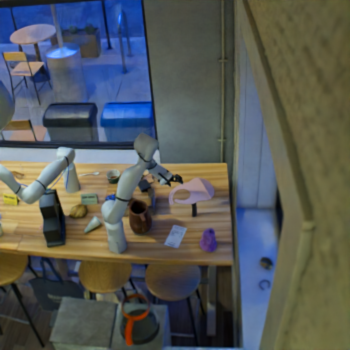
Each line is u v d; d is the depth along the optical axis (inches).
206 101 120.56
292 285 33.42
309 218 30.06
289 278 34.14
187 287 87.60
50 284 94.93
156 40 114.44
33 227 94.31
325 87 27.85
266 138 94.97
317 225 28.82
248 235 97.85
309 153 31.93
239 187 103.45
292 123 38.86
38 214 98.03
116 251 84.84
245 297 82.48
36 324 110.73
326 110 27.63
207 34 111.28
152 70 118.78
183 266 92.99
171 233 88.22
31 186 84.38
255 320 77.02
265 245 94.21
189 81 118.50
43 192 85.50
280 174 41.91
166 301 113.82
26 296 120.04
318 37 29.15
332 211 26.00
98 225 92.24
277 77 46.48
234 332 97.80
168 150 130.71
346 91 23.15
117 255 84.64
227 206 93.04
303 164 33.57
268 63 53.03
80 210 95.96
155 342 54.34
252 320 77.16
